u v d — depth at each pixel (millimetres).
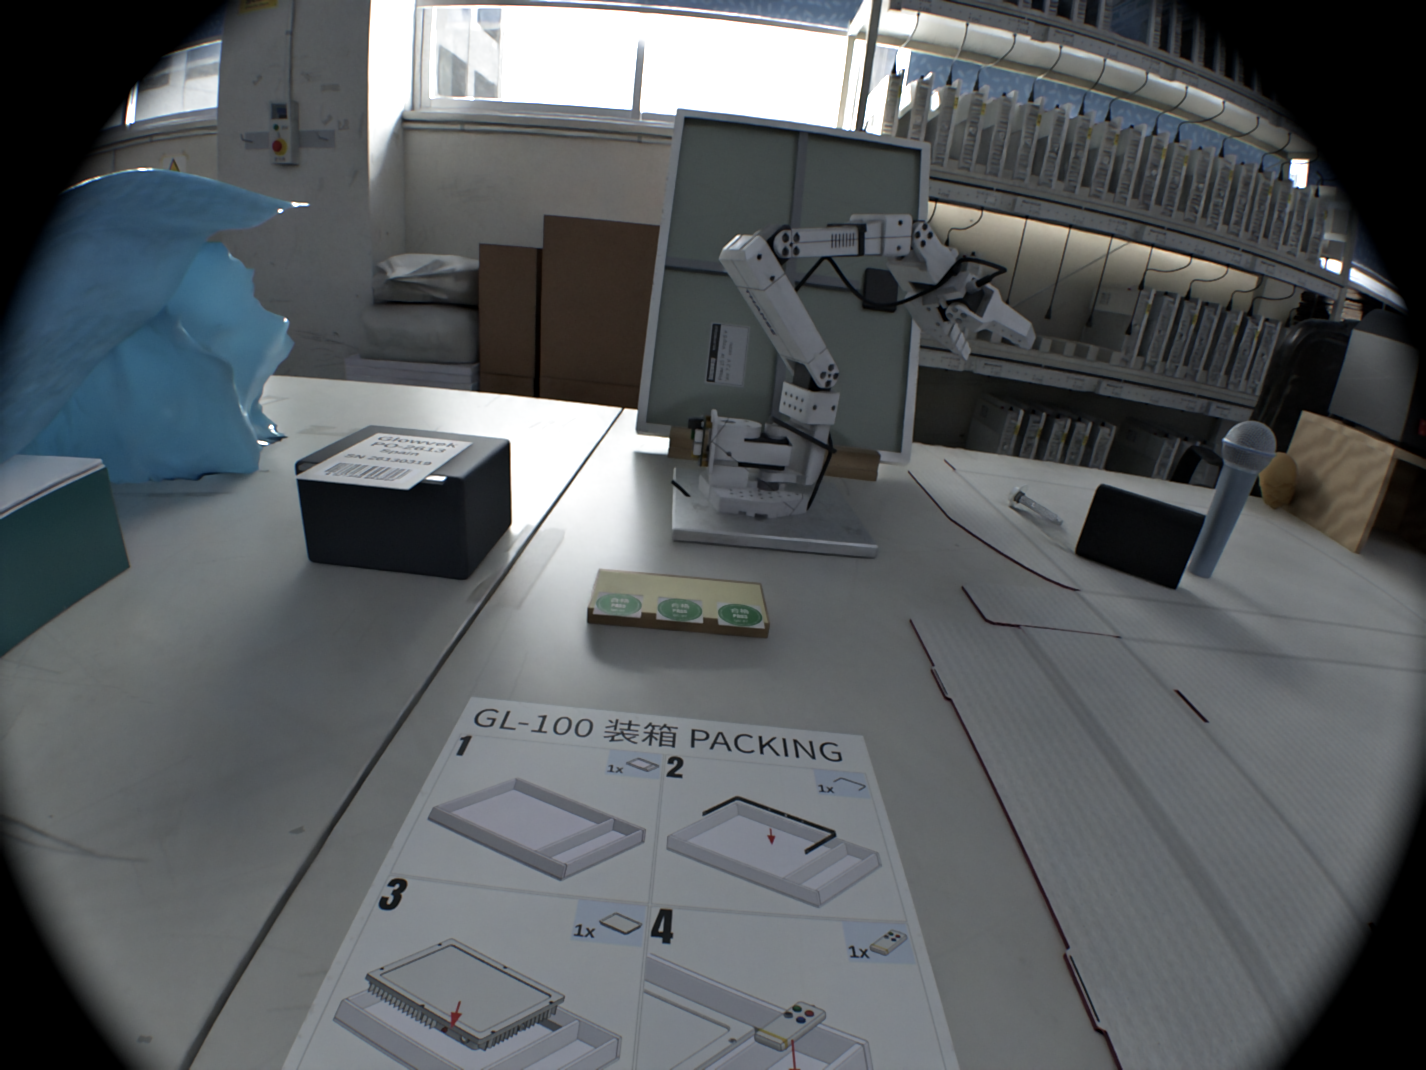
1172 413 2758
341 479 394
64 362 401
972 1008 215
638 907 240
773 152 842
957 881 266
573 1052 189
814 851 273
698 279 832
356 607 407
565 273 2043
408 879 237
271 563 445
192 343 530
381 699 330
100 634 343
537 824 270
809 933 237
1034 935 244
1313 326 1222
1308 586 647
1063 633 477
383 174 2291
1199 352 2178
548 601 442
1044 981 225
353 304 2398
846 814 295
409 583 442
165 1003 177
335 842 248
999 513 731
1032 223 2459
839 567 549
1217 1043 197
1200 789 327
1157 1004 214
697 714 349
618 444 822
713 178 838
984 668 419
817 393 578
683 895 247
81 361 403
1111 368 2122
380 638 379
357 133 2132
